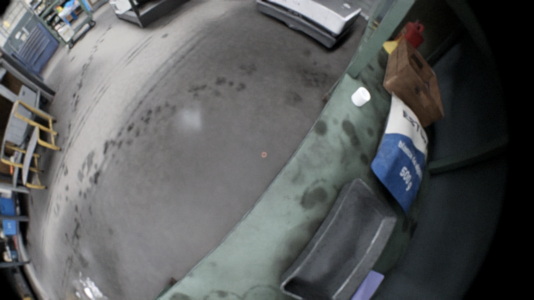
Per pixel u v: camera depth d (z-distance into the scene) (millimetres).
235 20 781
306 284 266
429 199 284
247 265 289
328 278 265
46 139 605
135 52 738
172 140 577
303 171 344
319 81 646
